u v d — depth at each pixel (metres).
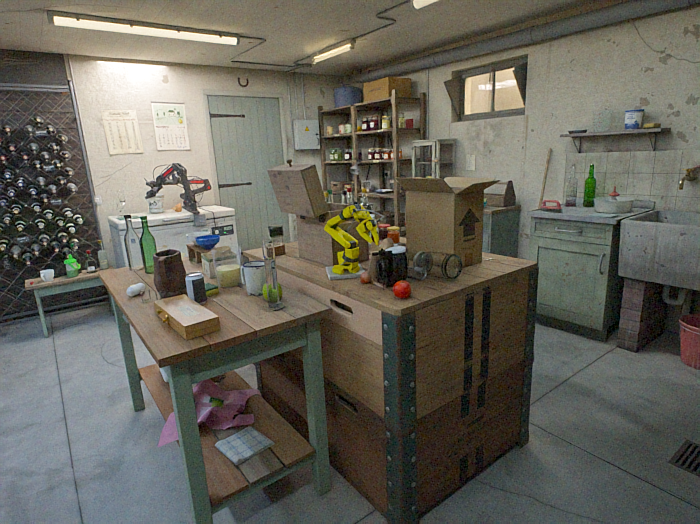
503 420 1.810
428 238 1.777
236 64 4.470
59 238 3.714
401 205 5.015
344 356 1.614
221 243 4.148
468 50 3.758
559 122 3.379
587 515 1.568
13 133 3.449
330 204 2.089
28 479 1.889
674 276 2.449
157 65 4.156
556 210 3.007
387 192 4.708
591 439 1.962
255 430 1.778
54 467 1.956
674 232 2.401
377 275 1.494
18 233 3.694
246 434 1.758
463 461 1.677
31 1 2.515
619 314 2.979
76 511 1.701
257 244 5.114
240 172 4.837
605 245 2.733
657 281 2.524
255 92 4.767
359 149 4.961
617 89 3.017
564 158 3.399
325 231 1.819
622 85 2.987
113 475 1.887
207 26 3.149
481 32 3.689
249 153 4.862
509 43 3.455
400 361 1.353
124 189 4.168
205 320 1.349
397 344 1.338
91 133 3.928
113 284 1.973
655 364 2.589
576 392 2.335
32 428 2.258
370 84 4.491
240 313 1.524
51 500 1.763
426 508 1.581
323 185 5.455
